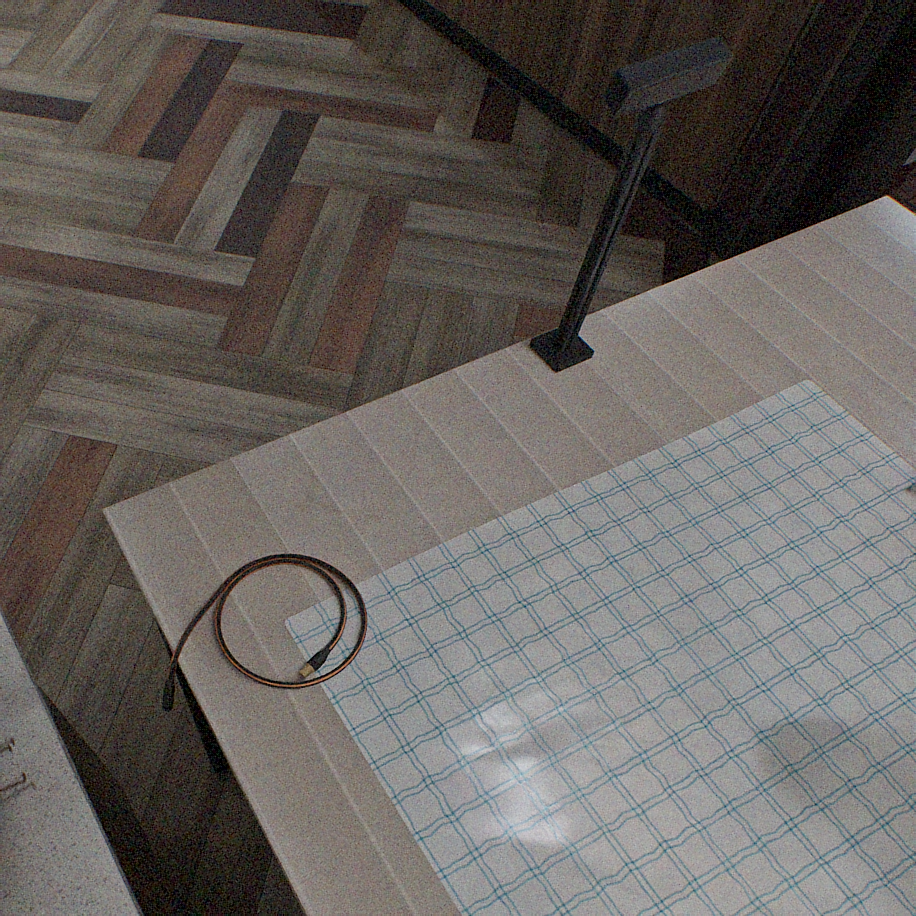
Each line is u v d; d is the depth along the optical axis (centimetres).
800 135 205.8
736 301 97.3
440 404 88.6
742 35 206.0
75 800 71.5
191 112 280.8
